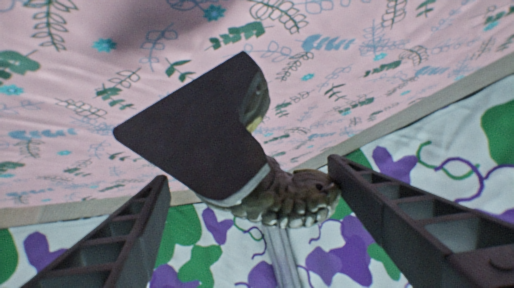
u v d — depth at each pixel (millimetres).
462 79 445
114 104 278
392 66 348
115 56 221
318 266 788
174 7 194
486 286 70
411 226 94
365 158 670
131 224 114
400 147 623
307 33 253
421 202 109
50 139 307
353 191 133
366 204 121
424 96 469
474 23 305
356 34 272
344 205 731
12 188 399
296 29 245
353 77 349
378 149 645
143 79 255
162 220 134
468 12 284
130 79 250
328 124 478
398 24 274
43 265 580
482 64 409
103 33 199
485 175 514
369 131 576
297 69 302
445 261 80
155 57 233
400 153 621
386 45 302
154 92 277
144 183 522
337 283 731
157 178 151
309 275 800
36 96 240
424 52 336
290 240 848
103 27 195
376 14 252
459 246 98
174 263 714
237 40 239
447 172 558
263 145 493
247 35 237
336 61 307
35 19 177
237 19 218
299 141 521
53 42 196
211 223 806
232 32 229
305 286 806
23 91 231
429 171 590
